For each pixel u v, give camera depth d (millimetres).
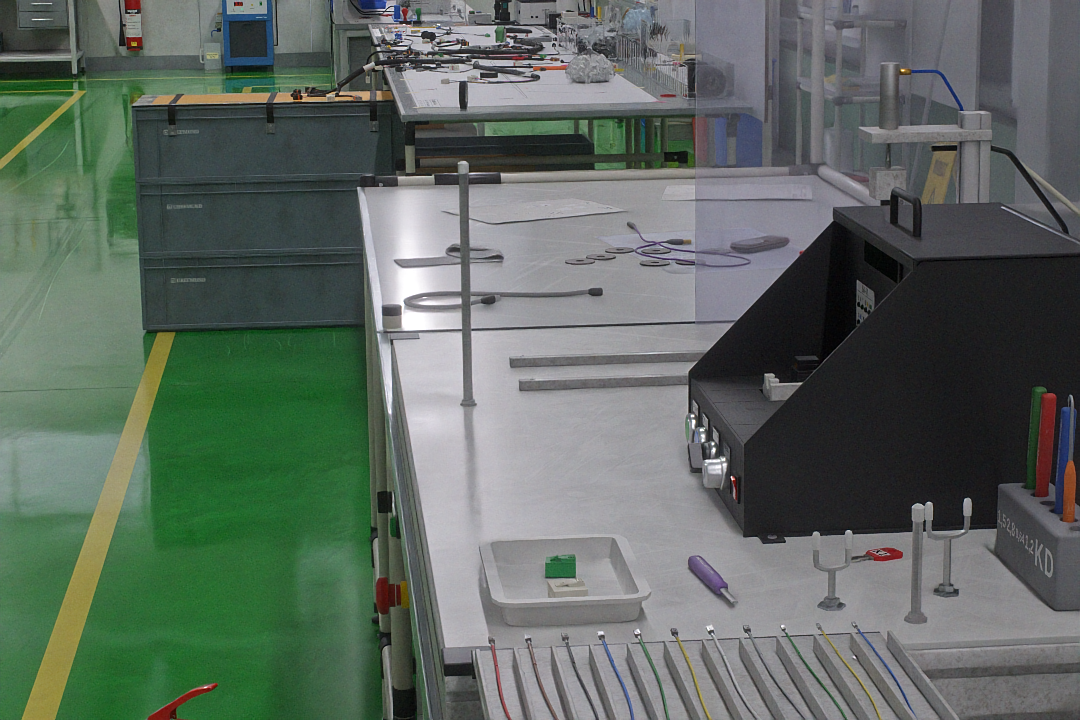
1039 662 1638
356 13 12706
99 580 5236
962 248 1893
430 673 1808
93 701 4459
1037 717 1653
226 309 8129
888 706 1443
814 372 1868
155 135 7983
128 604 5058
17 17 18818
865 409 1879
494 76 7713
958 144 2516
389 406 2731
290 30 19784
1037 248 1888
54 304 8705
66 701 4461
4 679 4590
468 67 8173
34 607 5046
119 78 18884
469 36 9802
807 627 1664
